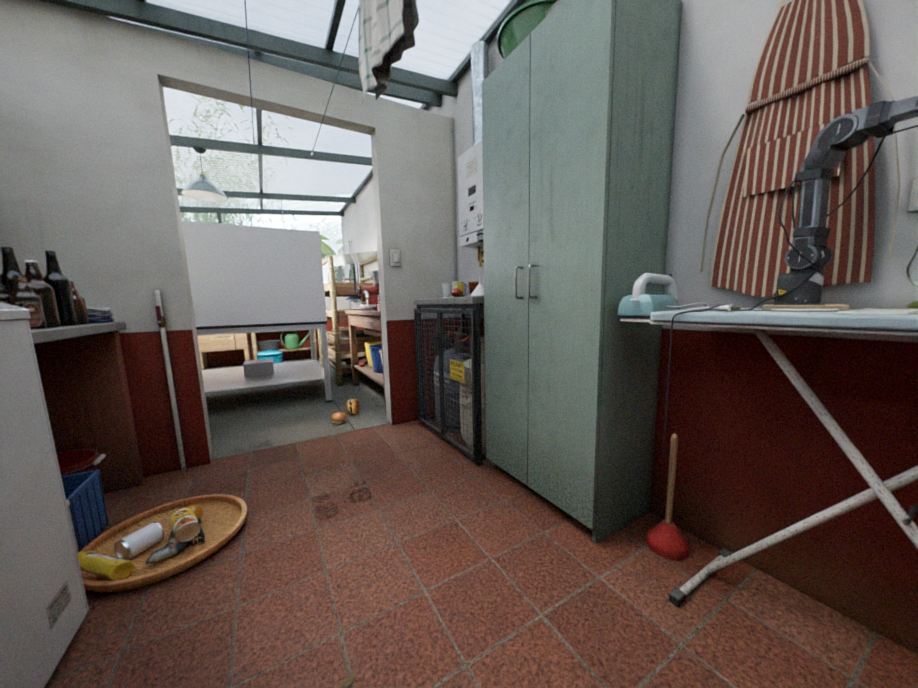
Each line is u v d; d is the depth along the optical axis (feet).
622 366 3.996
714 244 3.755
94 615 3.293
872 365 2.846
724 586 3.471
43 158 4.974
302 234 9.420
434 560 3.909
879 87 2.686
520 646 2.912
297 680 2.684
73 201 5.174
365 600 3.396
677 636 2.971
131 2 5.095
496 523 4.533
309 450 6.944
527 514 4.712
